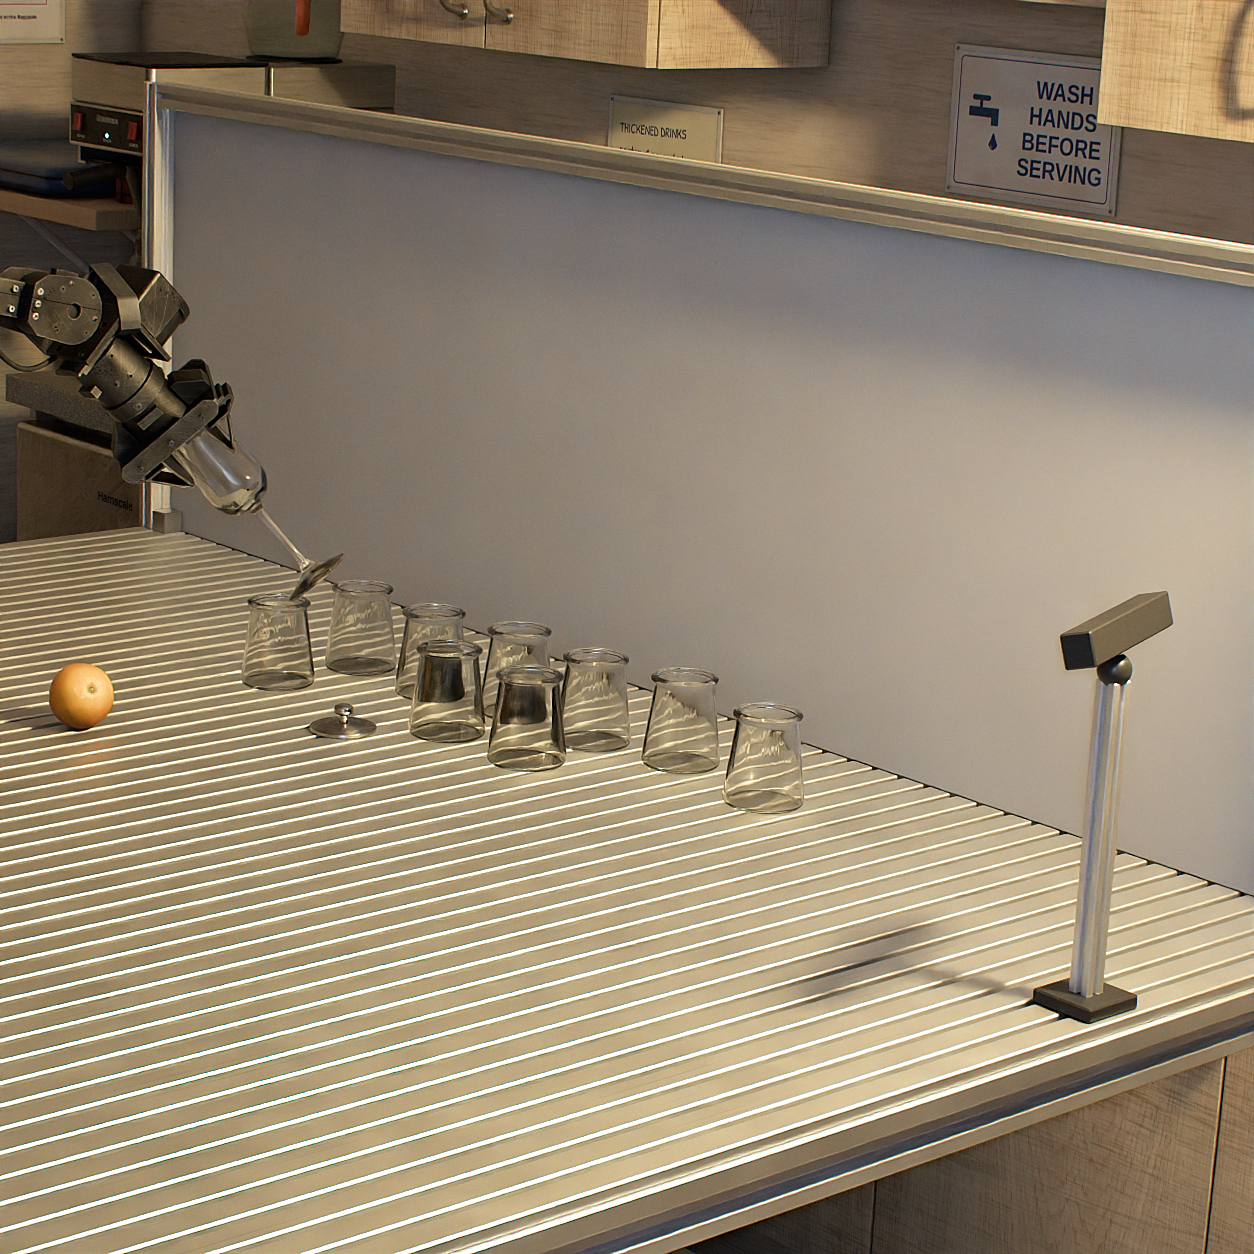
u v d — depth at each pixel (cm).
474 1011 237.5
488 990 242.1
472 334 346.3
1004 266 285.7
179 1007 235.4
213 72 429.9
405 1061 227.1
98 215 455.7
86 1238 196.7
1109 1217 313.2
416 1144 212.6
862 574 304.9
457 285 347.2
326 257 365.3
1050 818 290.3
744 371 313.8
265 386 378.2
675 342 321.1
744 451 315.3
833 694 310.2
